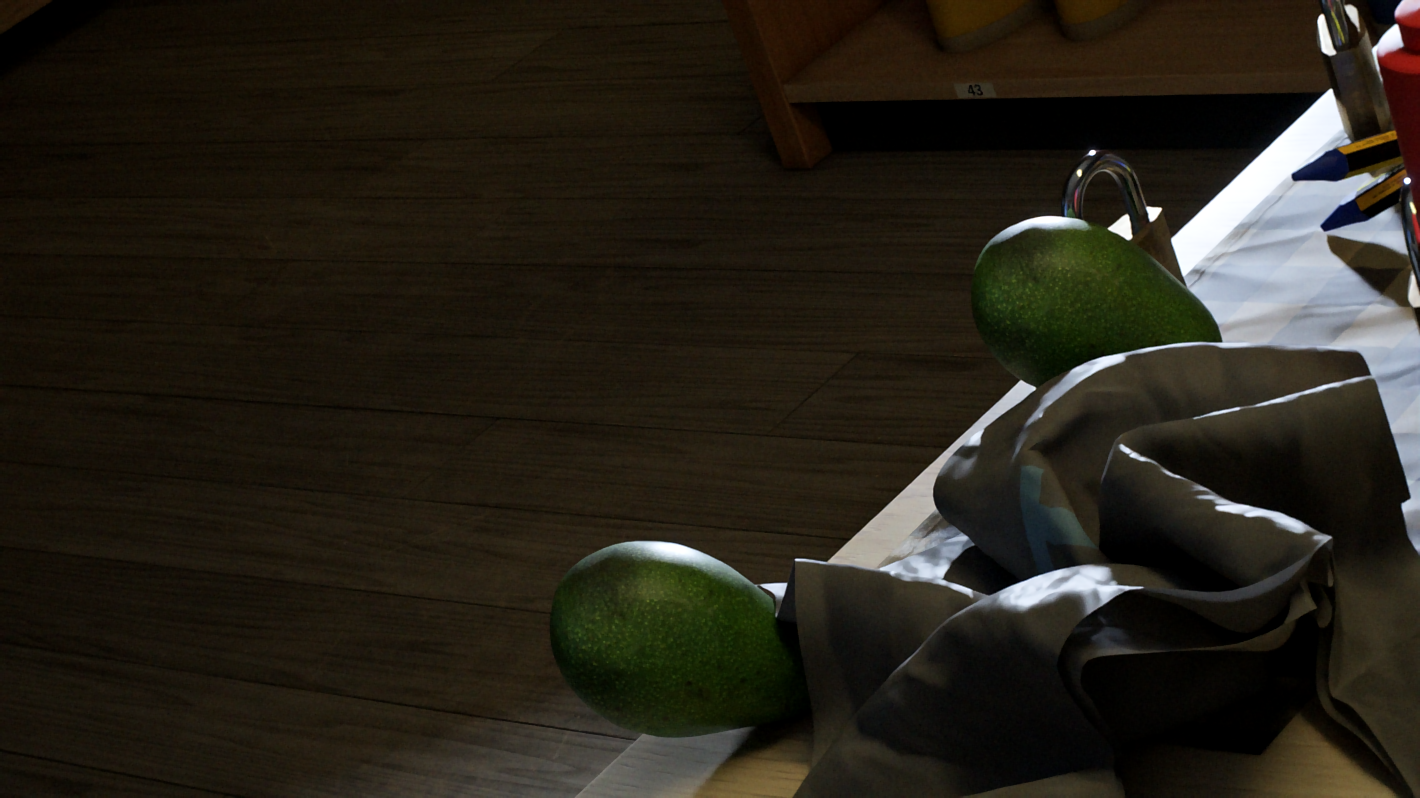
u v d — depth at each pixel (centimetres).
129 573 346.8
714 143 395.9
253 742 305.6
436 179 417.3
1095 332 132.5
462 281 385.3
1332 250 142.5
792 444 321.1
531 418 346.3
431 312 380.4
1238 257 145.0
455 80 447.8
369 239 407.1
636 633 120.3
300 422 365.8
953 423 313.6
